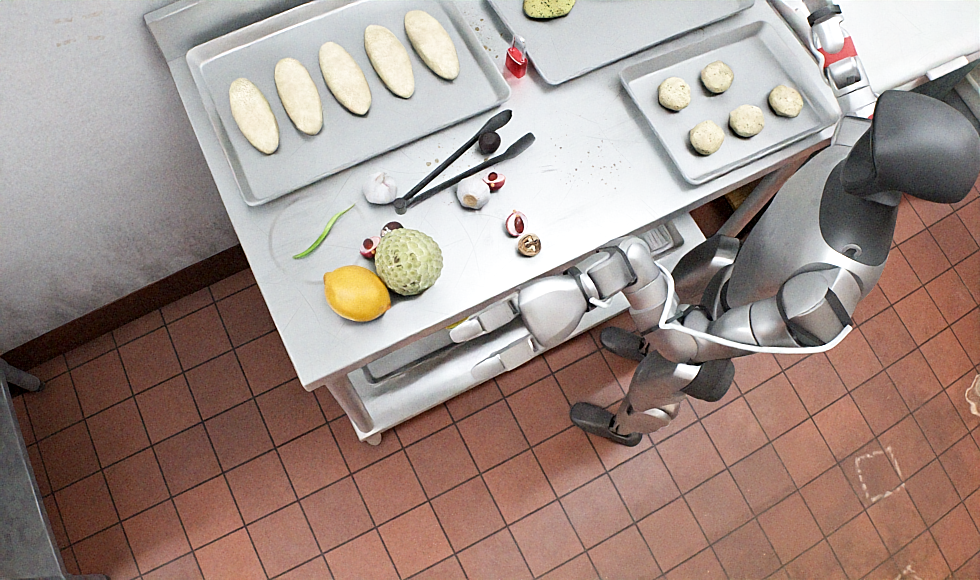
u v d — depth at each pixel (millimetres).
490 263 1037
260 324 1915
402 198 1036
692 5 1222
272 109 1102
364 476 1801
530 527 1783
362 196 1061
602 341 1937
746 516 1818
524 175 1088
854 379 1959
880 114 688
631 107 1141
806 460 1875
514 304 875
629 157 1109
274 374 1873
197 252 1761
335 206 1053
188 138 1360
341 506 1773
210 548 1719
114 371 1848
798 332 837
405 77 1108
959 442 1913
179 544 1716
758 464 1865
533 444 1852
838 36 1036
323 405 1854
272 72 1125
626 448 1861
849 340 1997
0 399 1559
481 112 1121
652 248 1788
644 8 1212
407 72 1109
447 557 1748
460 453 1834
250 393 1852
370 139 1093
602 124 1127
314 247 1024
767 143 1134
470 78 1140
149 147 1323
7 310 1542
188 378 1855
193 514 1743
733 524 1810
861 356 1983
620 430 1782
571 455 1848
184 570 1697
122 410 1816
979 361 2000
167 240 1643
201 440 1805
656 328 925
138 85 1167
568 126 1121
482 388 1893
